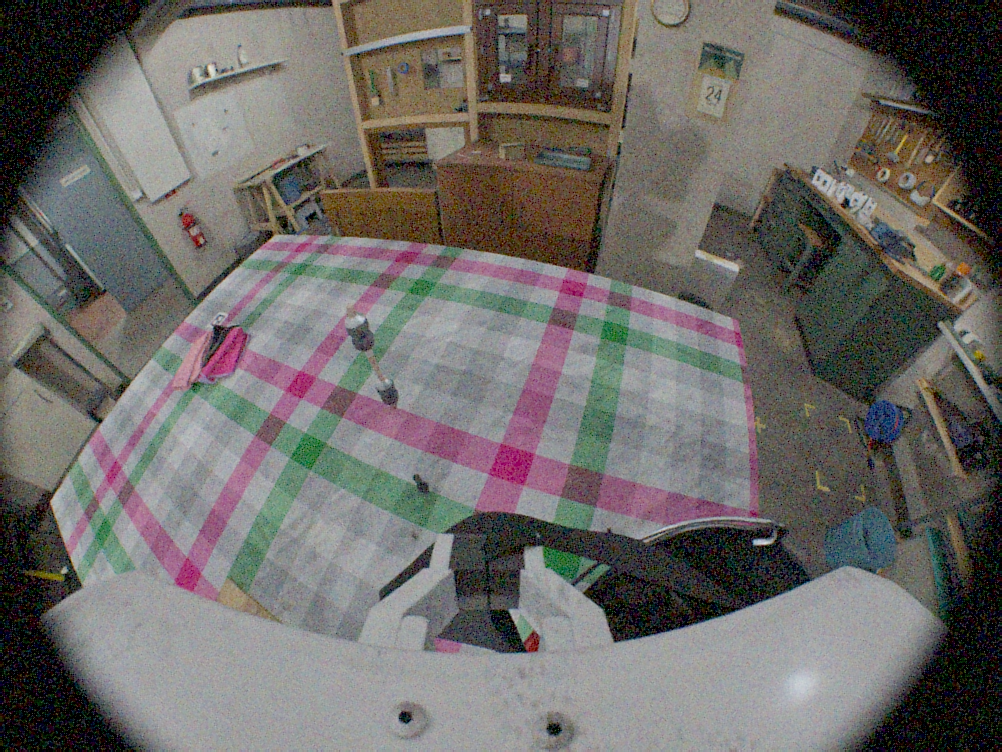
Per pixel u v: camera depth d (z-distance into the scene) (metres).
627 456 0.529
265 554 0.423
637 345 0.675
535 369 0.641
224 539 0.429
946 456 0.711
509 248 1.407
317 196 2.990
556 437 0.556
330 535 0.454
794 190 1.802
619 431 0.558
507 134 1.368
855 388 1.408
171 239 1.646
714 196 0.885
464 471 0.523
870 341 1.149
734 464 0.503
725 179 2.617
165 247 1.620
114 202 1.630
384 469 0.525
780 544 0.223
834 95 1.367
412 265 0.863
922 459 0.853
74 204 1.287
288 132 2.242
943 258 0.786
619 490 0.495
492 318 0.726
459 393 0.612
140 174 1.185
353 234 1.837
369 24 0.971
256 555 0.420
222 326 0.693
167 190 1.430
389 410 0.593
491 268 0.839
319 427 0.572
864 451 1.187
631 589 0.396
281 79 1.843
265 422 0.577
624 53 0.831
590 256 1.514
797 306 1.945
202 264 2.008
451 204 1.311
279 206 2.438
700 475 0.498
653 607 0.376
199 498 0.469
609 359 0.653
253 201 2.263
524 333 0.697
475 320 0.723
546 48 0.915
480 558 0.080
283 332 0.731
